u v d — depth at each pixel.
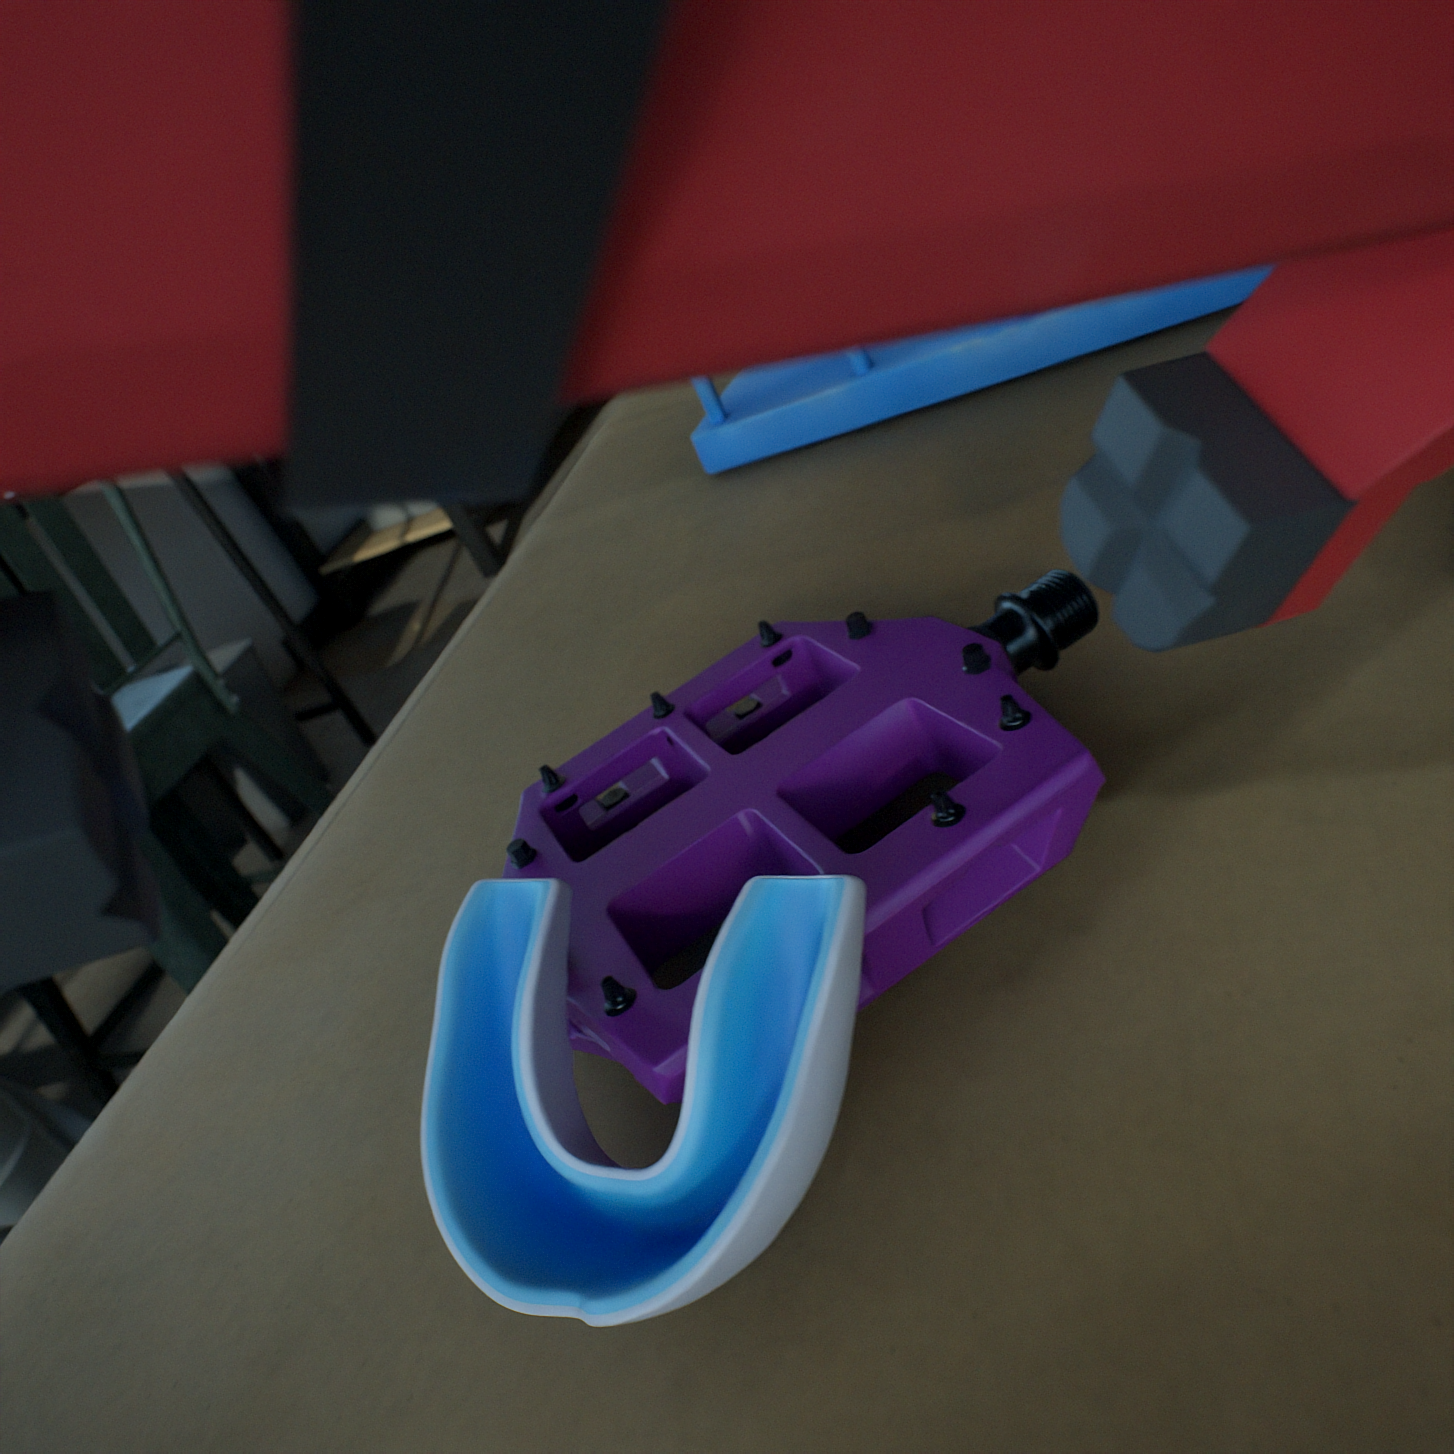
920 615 0.293
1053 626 0.231
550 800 0.248
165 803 1.978
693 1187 0.162
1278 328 0.096
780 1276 0.164
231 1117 0.251
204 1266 0.218
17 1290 0.237
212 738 1.711
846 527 0.356
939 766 0.226
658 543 0.417
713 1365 0.158
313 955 0.290
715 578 0.369
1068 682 0.244
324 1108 0.239
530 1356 0.172
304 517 3.822
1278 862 0.183
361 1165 0.221
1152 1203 0.150
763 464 0.435
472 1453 0.164
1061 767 0.183
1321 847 0.182
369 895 0.302
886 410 0.407
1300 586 0.099
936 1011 0.189
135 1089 0.278
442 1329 0.183
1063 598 0.232
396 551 4.182
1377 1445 0.122
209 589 3.409
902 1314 0.152
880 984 0.186
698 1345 0.161
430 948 0.269
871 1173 0.170
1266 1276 0.138
